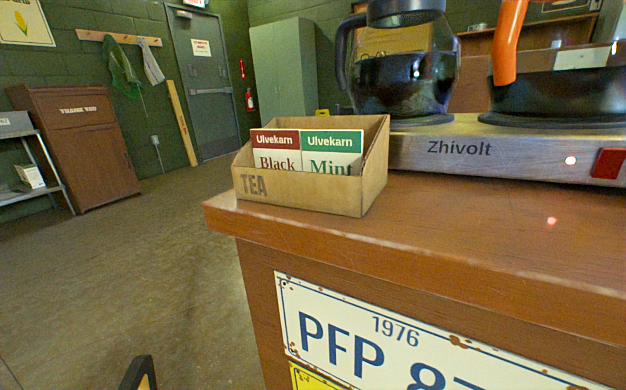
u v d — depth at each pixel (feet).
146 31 10.585
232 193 1.082
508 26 0.803
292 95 13.639
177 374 3.229
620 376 0.603
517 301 0.562
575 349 0.630
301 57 12.738
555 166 0.855
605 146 0.781
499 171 0.937
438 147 1.008
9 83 7.712
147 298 4.508
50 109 7.232
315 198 0.842
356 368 1.052
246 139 16.102
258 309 1.274
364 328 0.948
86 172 8.110
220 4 13.265
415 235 0.691
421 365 0.877
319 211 0.856
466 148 0.962
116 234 6.787
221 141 14.561
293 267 1.034
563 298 0.516
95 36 9.194
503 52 0.830
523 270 0.542
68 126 7.603
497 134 0.906
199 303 4.312
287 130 0.926
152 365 1.283
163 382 3.150
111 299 4.549
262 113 15.012
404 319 0.843
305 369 1.246
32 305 4.551
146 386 1.209
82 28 8.916
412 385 0.931
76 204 8.140
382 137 0.888
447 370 0.831
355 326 0.967
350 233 0.726
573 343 0.627
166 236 6.498
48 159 7.466
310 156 0.909
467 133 0.951
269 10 14.172
